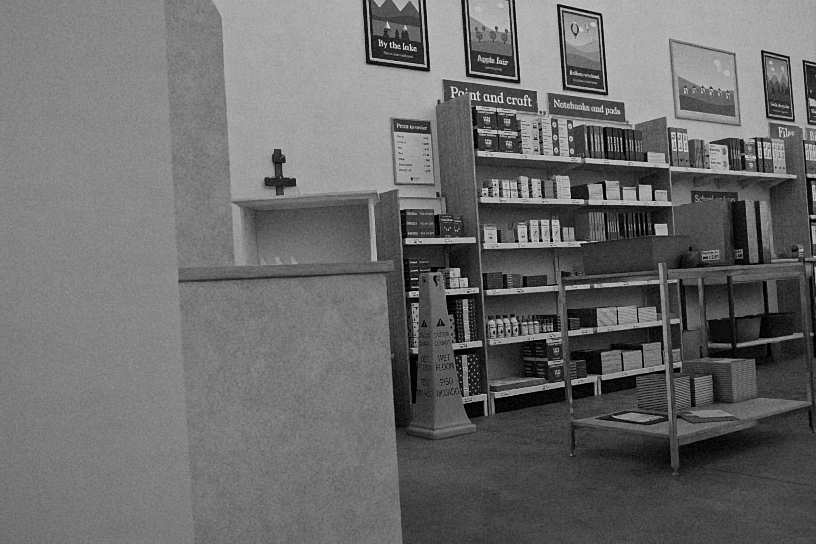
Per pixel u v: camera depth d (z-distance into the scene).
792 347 7.387
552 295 5.765
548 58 5.932
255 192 4.545
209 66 1.825
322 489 1.934
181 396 1.550
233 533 1.800
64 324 1.435
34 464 1.394
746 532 2.385
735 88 7.278
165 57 1.566
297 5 4.758
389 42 5.112
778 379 5.690
